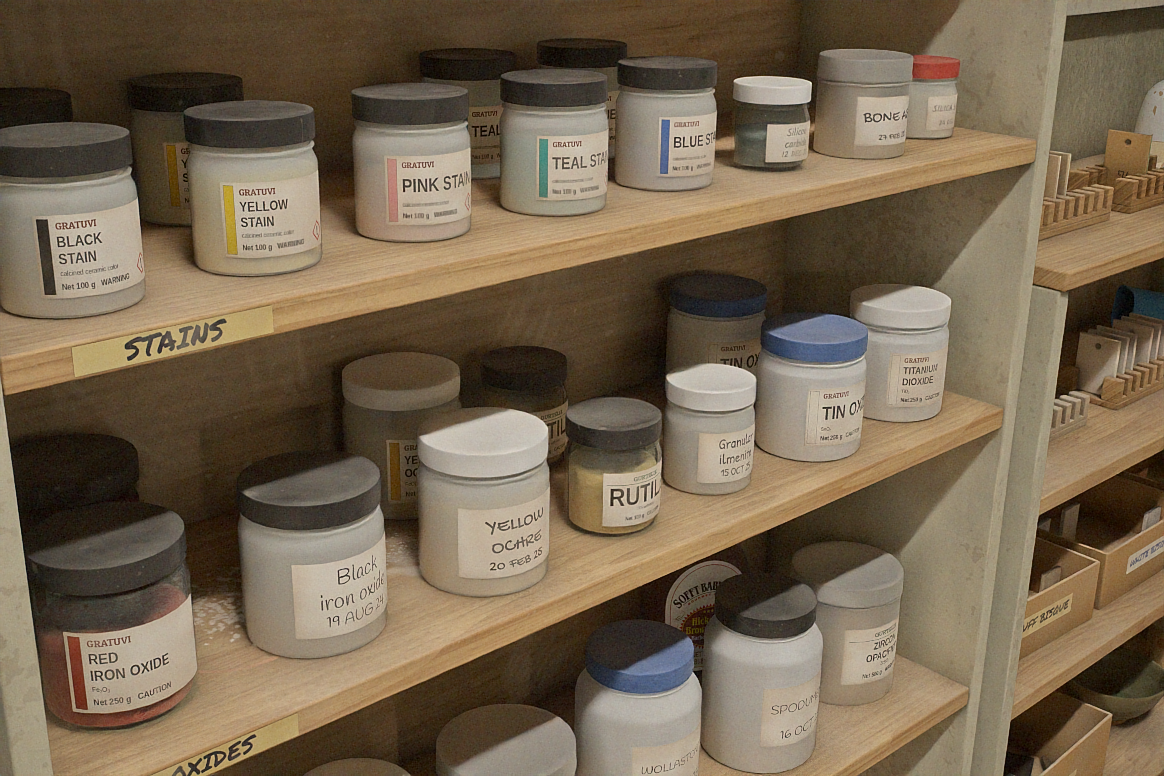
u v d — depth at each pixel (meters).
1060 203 1.445
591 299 1.302
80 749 0.796
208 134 0.768
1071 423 1.592
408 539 1.050
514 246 0.866
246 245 0.784
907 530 1.442
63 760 0.786
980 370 1.336
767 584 1.303
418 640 0.913
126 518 0.834
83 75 0.927
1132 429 1.607
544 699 1.397
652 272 1.348
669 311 1.380
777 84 1.077
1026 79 1.235
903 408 1.280
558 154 0.923
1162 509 1.860
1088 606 1.672
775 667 1.247
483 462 0.933
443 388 1.061
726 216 0.984
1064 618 1.639
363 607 0.893
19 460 0.913
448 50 1.068
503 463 0.936
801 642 1.259
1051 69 1.221
